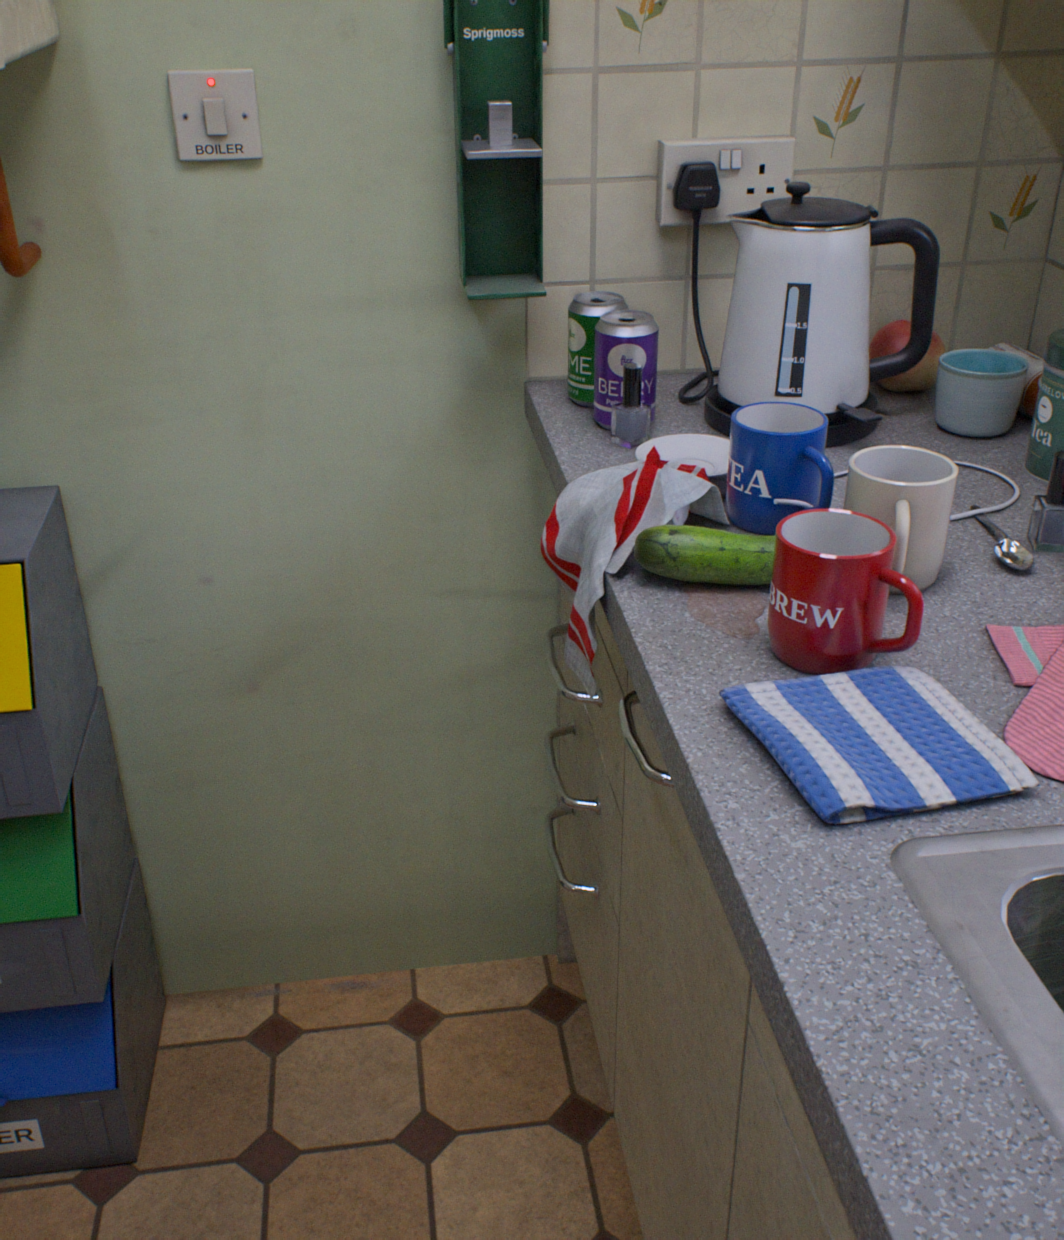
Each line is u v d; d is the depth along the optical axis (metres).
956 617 0.978
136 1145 1.611
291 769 1.709
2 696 1.290
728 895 0.736
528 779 1.767
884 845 0.739
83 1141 1.584
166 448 1.478
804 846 0.739
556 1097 1.693
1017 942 0.727
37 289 1.377
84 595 1.551
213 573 1.560
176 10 1.270
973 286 1.512
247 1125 1.662
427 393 1.487
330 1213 1.548
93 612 1.564
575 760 1.580
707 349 1.506
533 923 1.893
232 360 1.440
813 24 1.353
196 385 1.448
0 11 1.047
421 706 1.689
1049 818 0.760
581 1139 1.635
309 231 1.385
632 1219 1.535
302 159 1.350
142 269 1.381
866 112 1.402
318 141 1.343
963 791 0.771
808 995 0.638
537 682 1.695
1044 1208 0.534
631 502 1.073
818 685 0.872
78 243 1.360
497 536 1.586
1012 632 0.947
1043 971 0.746
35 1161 1.590
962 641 0.945
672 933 1.087
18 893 1.412
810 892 0.705
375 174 1.366
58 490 1.463
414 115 1.343
